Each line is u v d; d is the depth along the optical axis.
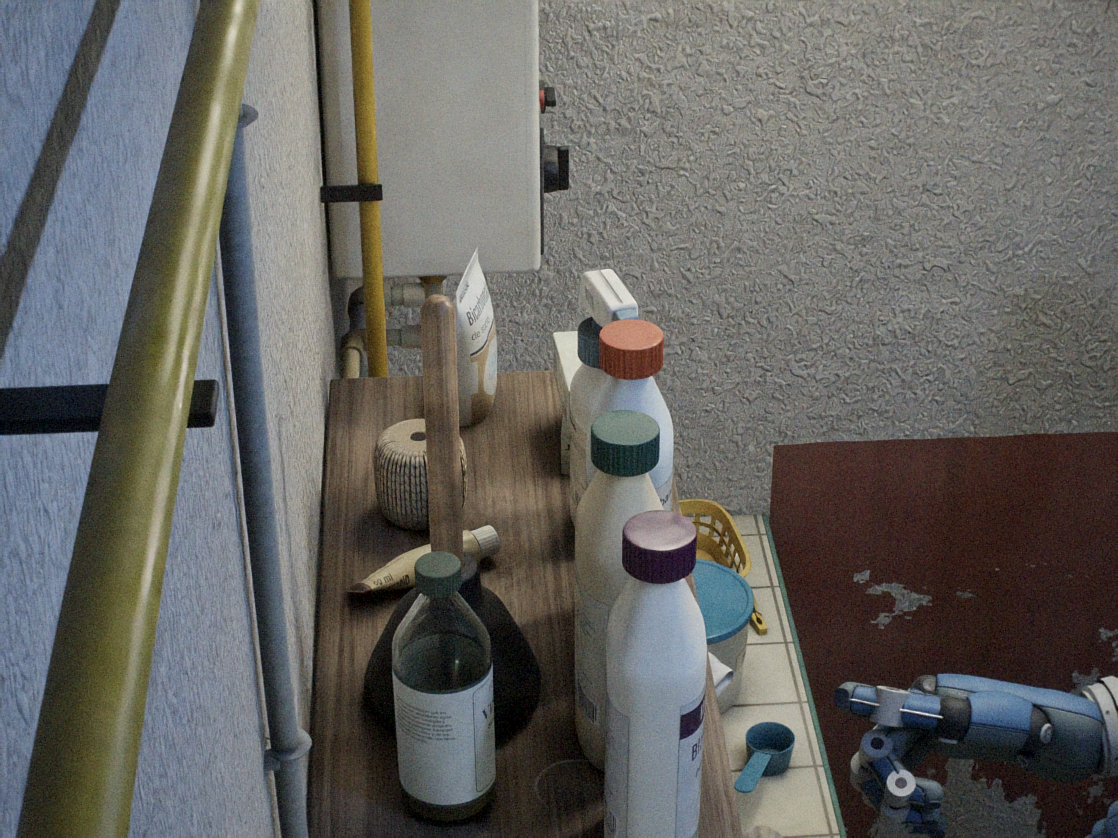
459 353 1.853
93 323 0.661
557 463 1.840
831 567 2.751
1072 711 1.785
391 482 1.728
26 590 0.538
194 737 0.873
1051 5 2.352
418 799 1.444
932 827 1.781
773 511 2.699
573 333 1.860
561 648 1.622
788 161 2.442
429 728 1.404
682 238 2.487
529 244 2.049
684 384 2.593
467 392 1.874
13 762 0.509
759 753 2.250
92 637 0.375
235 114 0.588
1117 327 2.584
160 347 0.464
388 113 1.968
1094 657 2.862
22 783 0.519
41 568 0.560
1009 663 2.857
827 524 2.715
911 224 2.494
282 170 1.491
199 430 0.941
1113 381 2.626
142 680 0.376
